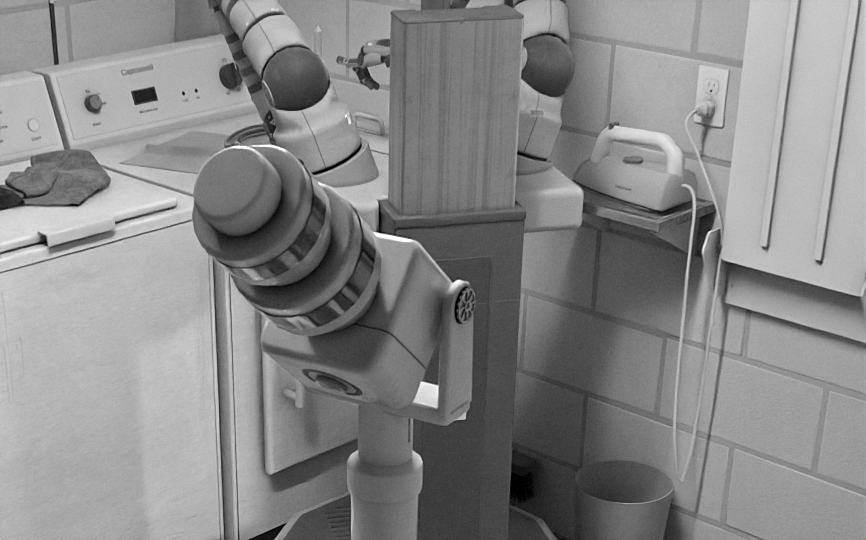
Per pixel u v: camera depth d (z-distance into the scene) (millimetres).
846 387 3247
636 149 3428
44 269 3136
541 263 3729
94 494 3425
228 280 3454
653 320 3545
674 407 3434
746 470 3497
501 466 3069
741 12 3141
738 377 3432
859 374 3215
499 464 3066
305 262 1003
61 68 3720
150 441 3484
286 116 2922
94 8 3916
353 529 1252
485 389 2983
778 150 3083
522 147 3008
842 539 3375
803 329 3275
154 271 3329
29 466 3278
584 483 3663
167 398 3475
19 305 3124
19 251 3098
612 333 3644
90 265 3209
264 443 3691
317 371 1119
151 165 3624
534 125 2993
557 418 3854
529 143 3006
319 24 4000
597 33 3404
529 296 3791
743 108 3119
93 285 3232
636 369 3628
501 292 2900
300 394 3601
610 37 3383
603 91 3441
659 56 3309
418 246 1098
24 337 3158
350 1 3895
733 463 3516
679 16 3245
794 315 3256
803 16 2964
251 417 3645
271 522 3814
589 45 3428
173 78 3889
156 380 3436
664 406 3603
